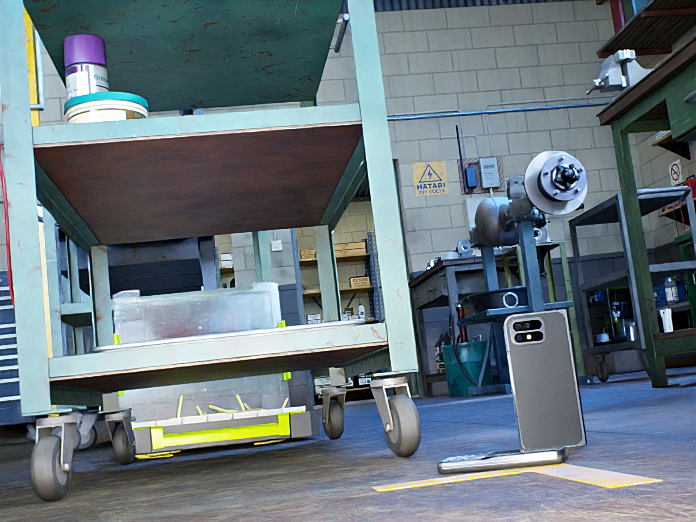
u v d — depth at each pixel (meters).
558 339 1.072
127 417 1.846
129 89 1.828
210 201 1.633
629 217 2.912
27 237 1.183
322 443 1.799
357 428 2.351
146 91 1.850
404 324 1.229
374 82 1.275
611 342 7.899
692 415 1.358
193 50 1.669
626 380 4.428
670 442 0.972
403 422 1.179
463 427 1.783
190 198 1.593
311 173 1.515
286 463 1.342
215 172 1.437
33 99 3.491
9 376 6.954
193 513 0.824
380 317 10.688
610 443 1.045
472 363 5.414
